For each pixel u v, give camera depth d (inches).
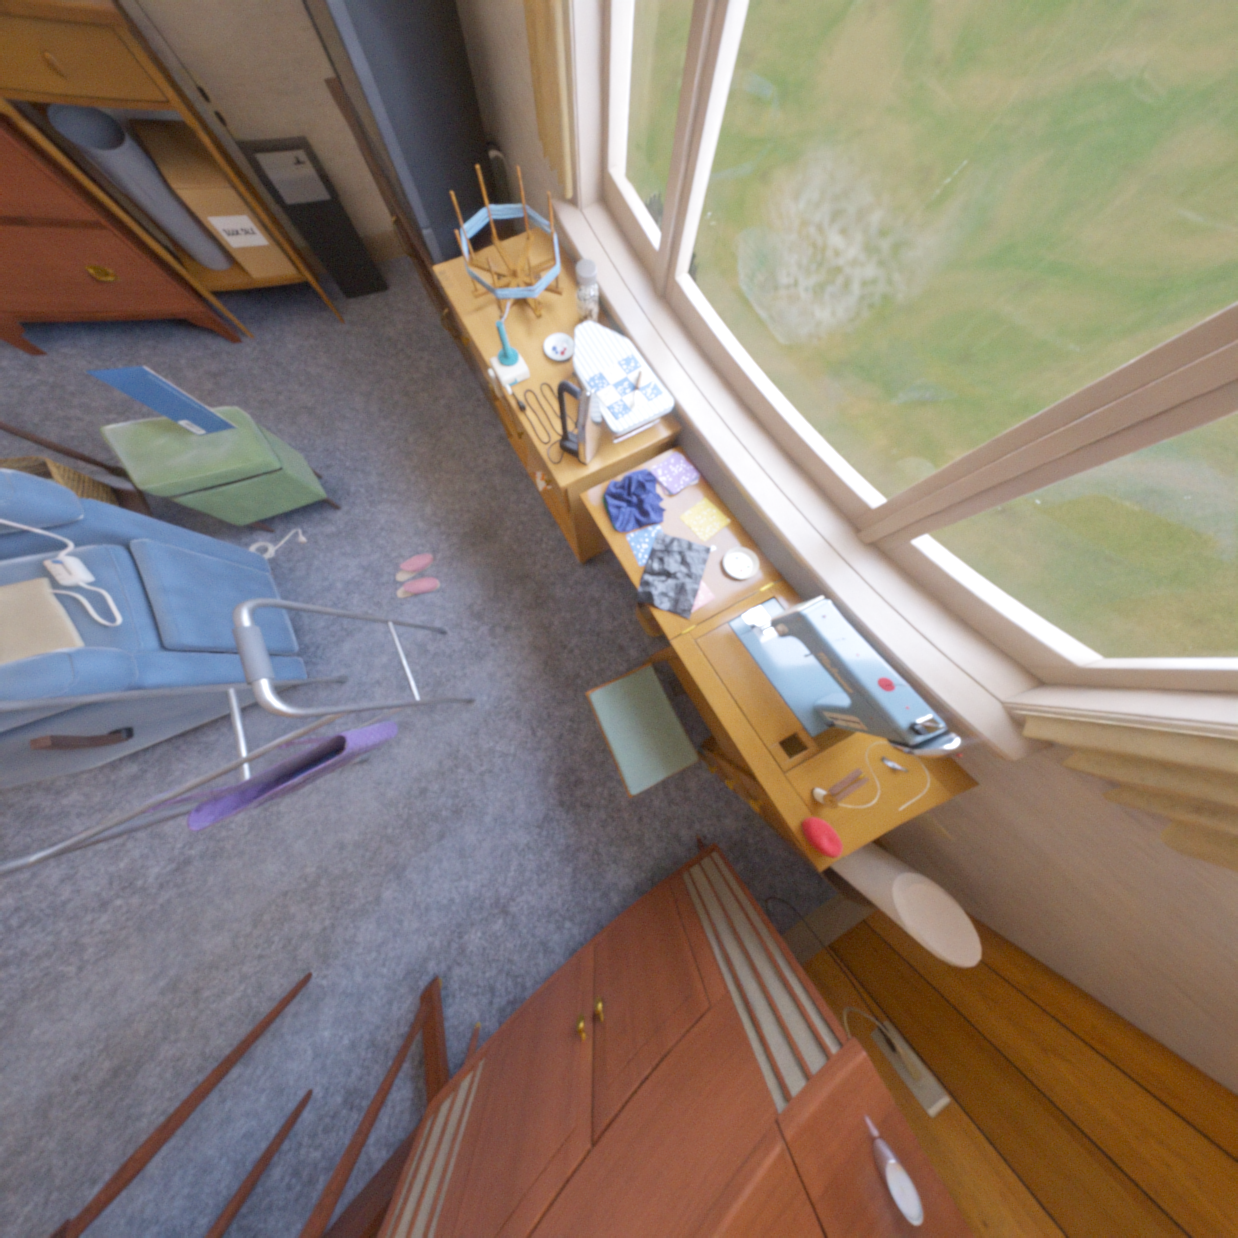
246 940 51.40
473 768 56.10
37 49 62.56
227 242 75.35
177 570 50.57
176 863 54.22
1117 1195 32.05
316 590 66.37
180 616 47.54
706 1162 25.81
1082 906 33.13
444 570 67.55
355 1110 47.07
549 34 38.48
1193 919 28.01
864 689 23.53
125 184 71.38
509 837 53.10
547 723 58.07
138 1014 50.43
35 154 67.67
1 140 65.73
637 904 44.88
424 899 51.37
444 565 67.90
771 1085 26.73
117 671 40.54
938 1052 37.95
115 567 48.50
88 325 82.84
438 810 54.43
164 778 57.37
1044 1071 35.92
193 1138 47.65
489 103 57.56
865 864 35.99
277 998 49.74
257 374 81.60
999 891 39.12
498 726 58.05
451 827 53.71
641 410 36.33
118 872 54.38
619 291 41.98
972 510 25.36
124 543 50.89
